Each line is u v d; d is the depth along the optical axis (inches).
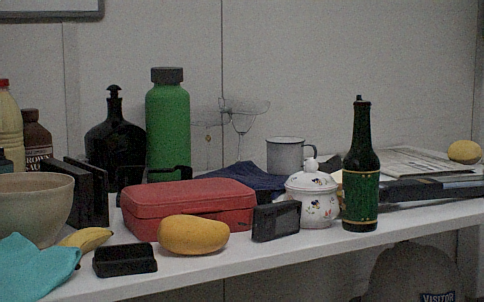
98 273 44.30
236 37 72.75
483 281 90.45
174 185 54.25
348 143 81.91
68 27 64.14
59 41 64.06
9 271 43.85
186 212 50.78
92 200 53.24
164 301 73.32
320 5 77.16
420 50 85.10
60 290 42.47
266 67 75.03
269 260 48.40
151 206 50.20
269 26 74.45
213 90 72.39
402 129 85.60
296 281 81.27
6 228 47.66
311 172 53.82
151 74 64.15
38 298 41.01
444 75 87.61
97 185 54.51
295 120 77.84
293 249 49.39
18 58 62.55
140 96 68.64
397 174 68.56
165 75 63.42
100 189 53.91
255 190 58.90
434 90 87.18
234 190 52.75
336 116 80.49
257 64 74.44
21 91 63.10
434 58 86.38
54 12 62.82
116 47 66.73
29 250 47.56
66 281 43.84
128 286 43.55
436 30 85.85
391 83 83.68
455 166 71.80
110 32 66.23
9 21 61.71
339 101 80.37
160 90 63.73
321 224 53.64
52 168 58.24
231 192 52.43
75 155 66.26
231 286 77.05
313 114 78.89
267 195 59.12
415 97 85.84
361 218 52.55
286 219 51.68
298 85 77.34
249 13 73.06
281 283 80.27
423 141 87.57
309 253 49.98
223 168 69.35
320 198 52.83
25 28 62.45
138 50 67.83
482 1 88.68
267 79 75.31
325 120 79.82
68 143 65.76
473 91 90.46
